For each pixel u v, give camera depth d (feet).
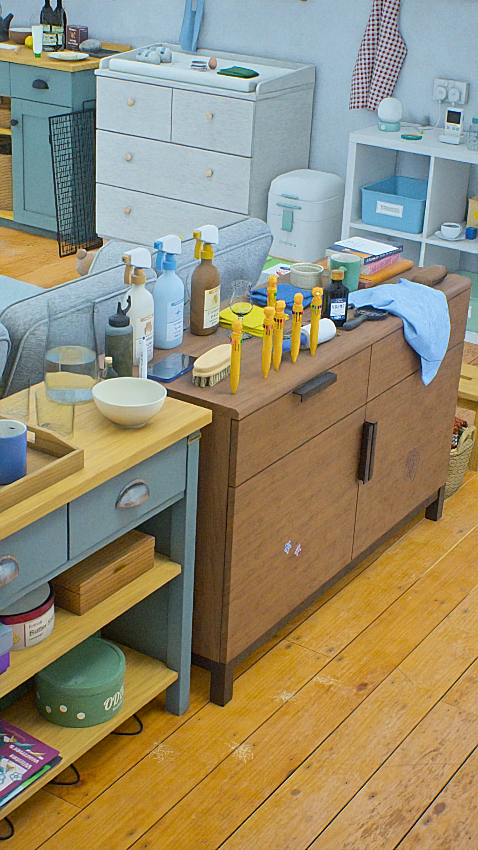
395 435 11.452
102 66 19.353
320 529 10.635
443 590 11.755
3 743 8.729
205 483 9.361
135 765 9.337
